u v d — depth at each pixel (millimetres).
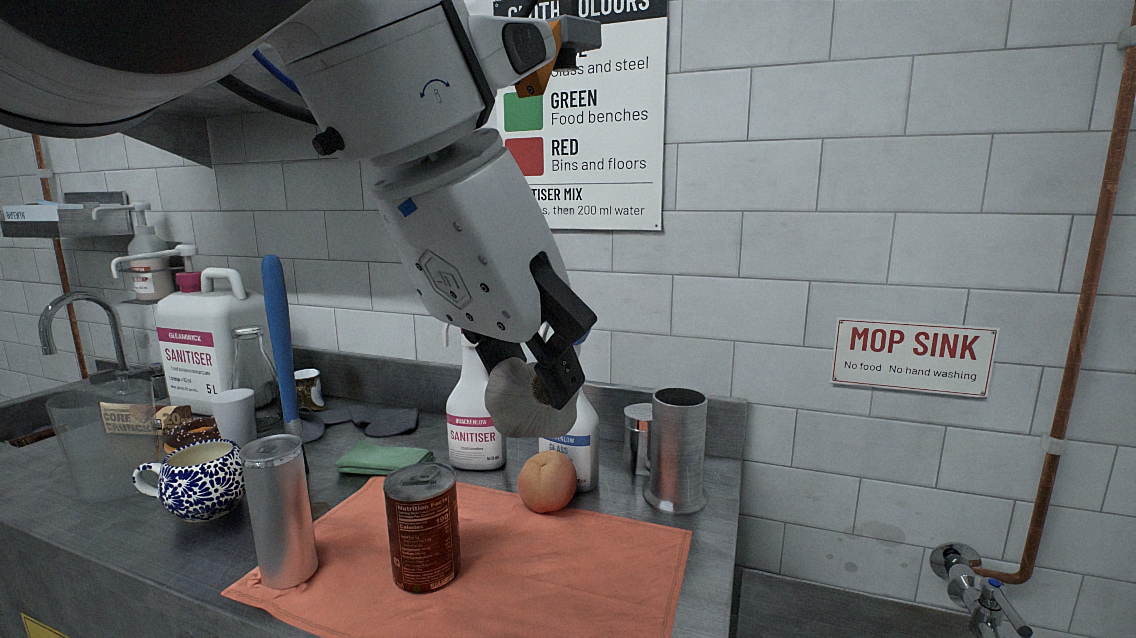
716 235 789
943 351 709
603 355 894
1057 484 699
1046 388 682
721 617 513
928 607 793
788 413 807
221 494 660
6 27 129
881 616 813
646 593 545
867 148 697
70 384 1342
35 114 199
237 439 806
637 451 774
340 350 1101
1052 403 683
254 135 1062
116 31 137
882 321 728
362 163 983
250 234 1122
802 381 790
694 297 820
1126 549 685
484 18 242
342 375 1081
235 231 1136
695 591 549
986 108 643
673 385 862
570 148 830
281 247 1099
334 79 214
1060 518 706
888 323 725
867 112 689
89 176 1277
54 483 757
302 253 1082
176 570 578
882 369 740
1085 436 677
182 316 958
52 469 797
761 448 833
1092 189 622
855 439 780
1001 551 741
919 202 689
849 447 786
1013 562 738
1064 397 652
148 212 1225
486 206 250
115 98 169
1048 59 611
